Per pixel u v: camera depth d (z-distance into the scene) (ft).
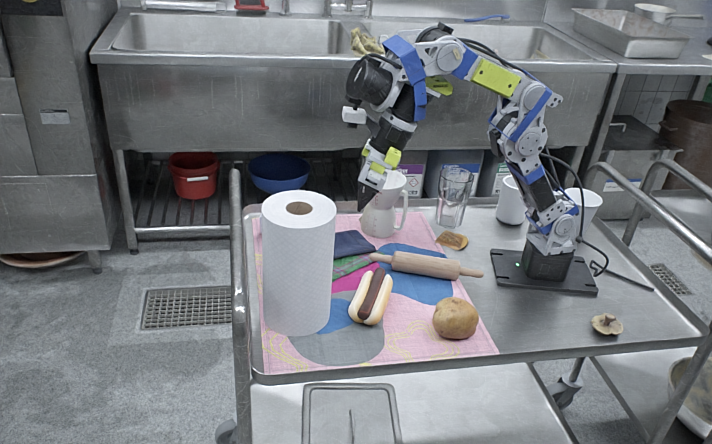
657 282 4.079
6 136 6.678
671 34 8.793
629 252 4.359
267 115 7.631
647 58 8.499
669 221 3.966
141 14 8.512
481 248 4.369
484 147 8.694
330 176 11.011
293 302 3.281
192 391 6.445
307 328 3.406
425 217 4.692
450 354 3.390
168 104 7.322
